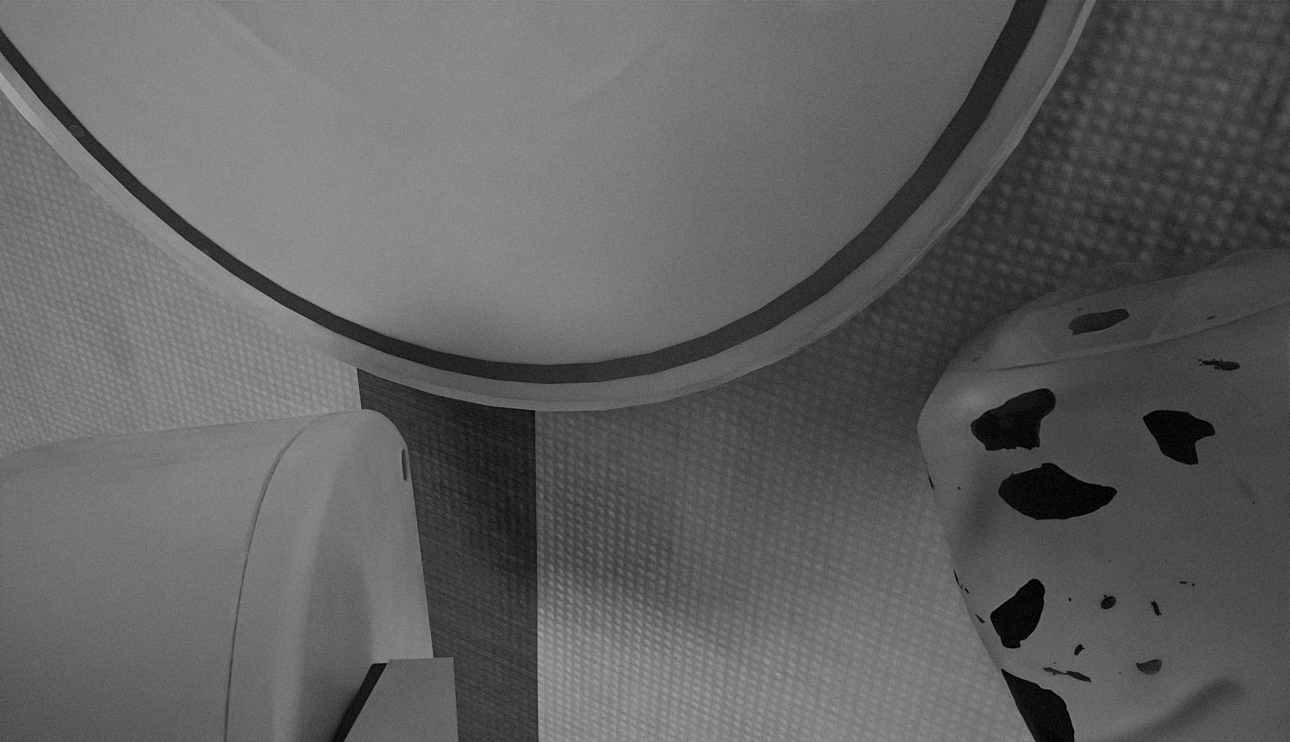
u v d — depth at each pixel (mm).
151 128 209
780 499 202
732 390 194
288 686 113
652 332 178
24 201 258
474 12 174
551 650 252
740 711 233
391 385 234
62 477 136
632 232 174
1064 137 150
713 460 204
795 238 159
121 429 286
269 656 114
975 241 162
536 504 231
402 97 188
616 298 180
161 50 203
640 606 232
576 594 239
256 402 257
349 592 136
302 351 241
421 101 186
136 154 212
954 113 140
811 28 147
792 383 188
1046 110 149
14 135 249
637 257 175
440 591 260
